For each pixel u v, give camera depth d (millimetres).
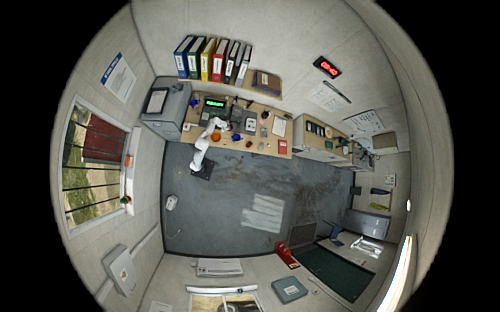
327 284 1163
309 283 1302
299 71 921
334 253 2067
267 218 2412
